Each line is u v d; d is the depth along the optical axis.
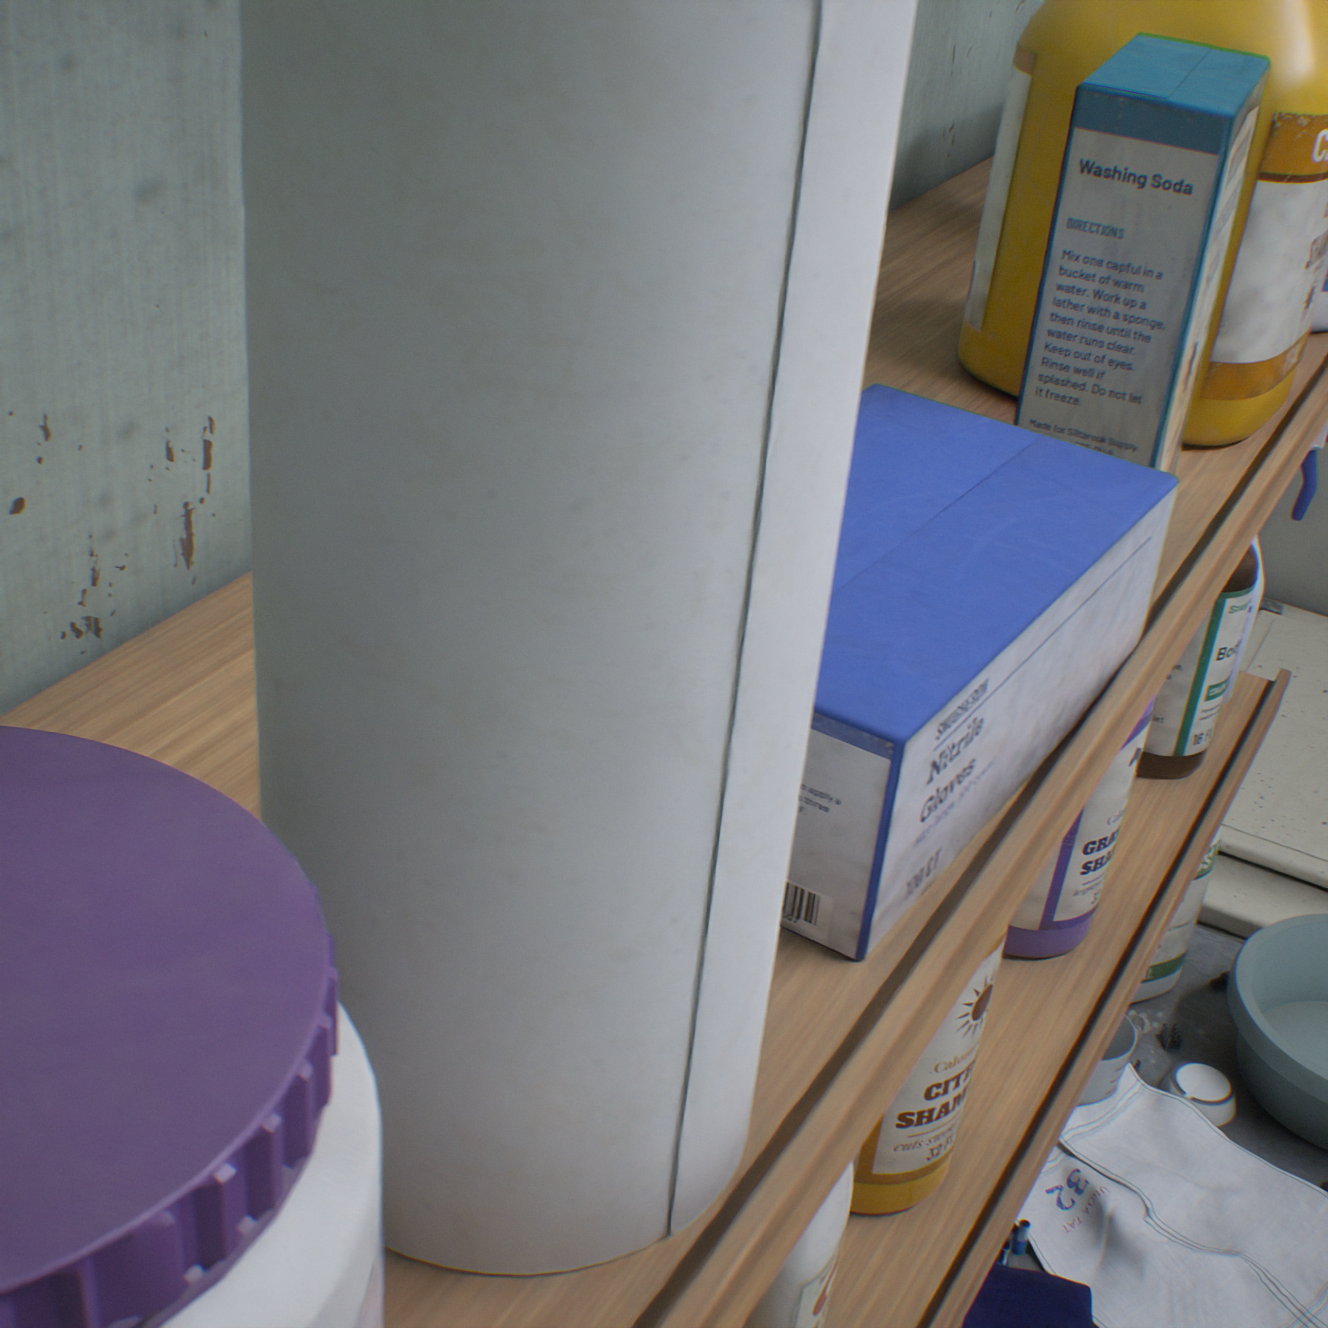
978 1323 1.244
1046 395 0.680
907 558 0.552
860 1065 0.451
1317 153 0.773
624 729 0.328
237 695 0.596
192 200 0.589
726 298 0.290
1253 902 1.701
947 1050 0.770
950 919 0.505
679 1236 0.415
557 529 0.304
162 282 0.589
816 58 0.277
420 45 0.266
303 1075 0.241
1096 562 0.566
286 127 0.288
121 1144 0.225
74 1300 0.211
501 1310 0.392
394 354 0.293
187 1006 0.249
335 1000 0.261
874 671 0.492
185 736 0.573
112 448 0.594
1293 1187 1.396
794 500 0.323
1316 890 1.725
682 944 0.364
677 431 0.299
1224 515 0.782
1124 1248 1.306
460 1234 0.394
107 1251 0.213
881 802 0.475
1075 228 0.646
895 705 0.478
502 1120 0.375
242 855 0.281
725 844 0.356
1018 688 0.539
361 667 0.327
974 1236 0.815
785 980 0.495
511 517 0.303
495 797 0.332
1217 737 1.205
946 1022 0.760
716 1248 0.397
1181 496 0.796
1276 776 1.850
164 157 0.570
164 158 0.570
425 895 0.347
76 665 0.614
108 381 0.582
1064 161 0.644
